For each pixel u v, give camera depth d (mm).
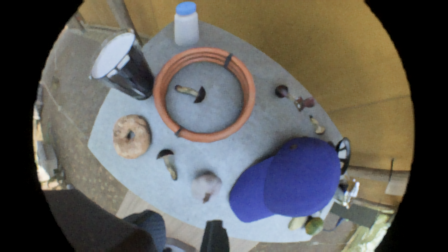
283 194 171
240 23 458
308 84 582
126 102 206
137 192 201
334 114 612
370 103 290
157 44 223
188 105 234
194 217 223
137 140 184
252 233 246
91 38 652
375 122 319
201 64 243
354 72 276
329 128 318
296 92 290
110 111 196
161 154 189
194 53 198
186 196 223
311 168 157
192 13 151
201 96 210
